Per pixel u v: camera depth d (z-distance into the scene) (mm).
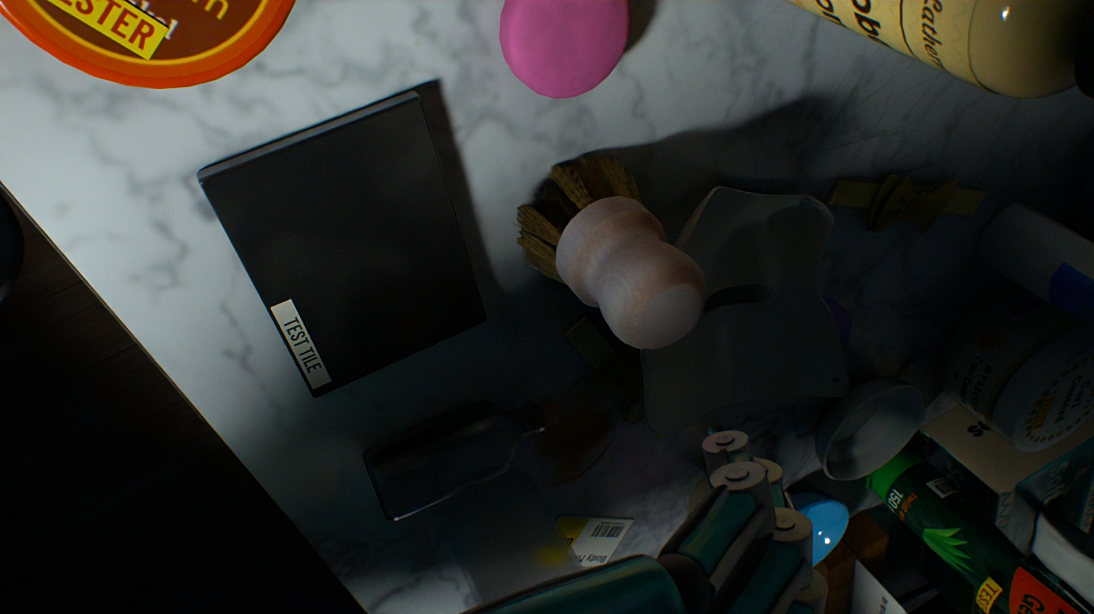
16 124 286
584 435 502
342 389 406
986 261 567
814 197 471
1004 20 211
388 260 366
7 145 289
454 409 446
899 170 489
